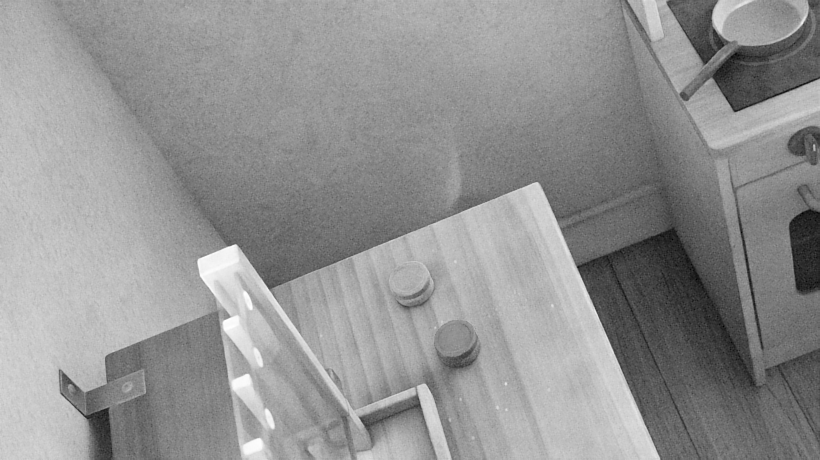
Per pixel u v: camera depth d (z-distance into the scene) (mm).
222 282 717
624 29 1579
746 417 1652
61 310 1033
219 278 714
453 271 967
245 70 1484
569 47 1580
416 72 1550
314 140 1593
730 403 1672
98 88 1392
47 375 954
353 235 1742
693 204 1583
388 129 1609
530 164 1721
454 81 1576
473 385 897
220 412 953
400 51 1519
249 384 655
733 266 1464
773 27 1352
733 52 1320
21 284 974
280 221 1687
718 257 1552
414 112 1598
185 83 1477
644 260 1859
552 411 863
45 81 1223
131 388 994
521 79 1600
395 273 964
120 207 1299
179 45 1435
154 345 1017
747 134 1280
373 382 926
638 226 1852
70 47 1349
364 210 1710
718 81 1333
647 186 1804
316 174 1638
